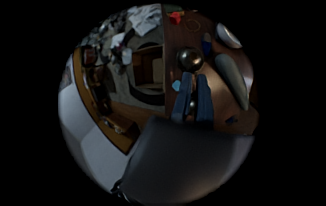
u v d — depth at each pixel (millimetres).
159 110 1091
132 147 1653
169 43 147
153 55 618
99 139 1626
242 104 88
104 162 907
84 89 1410
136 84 733
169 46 154
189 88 59
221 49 79
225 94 157
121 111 1754
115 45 569
